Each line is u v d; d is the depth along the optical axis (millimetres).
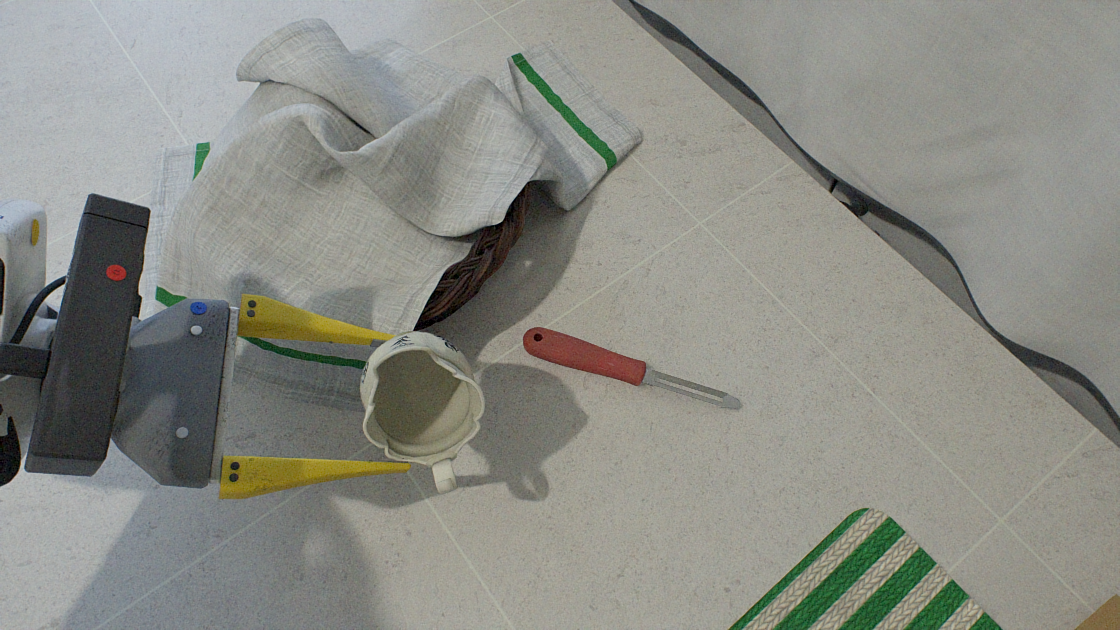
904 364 570
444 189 551
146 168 655
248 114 532
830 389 561
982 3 464
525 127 580
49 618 486
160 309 567
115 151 664
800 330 583
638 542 509
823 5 563
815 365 570
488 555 505
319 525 514
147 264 609
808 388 561
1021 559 504
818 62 594
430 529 513
